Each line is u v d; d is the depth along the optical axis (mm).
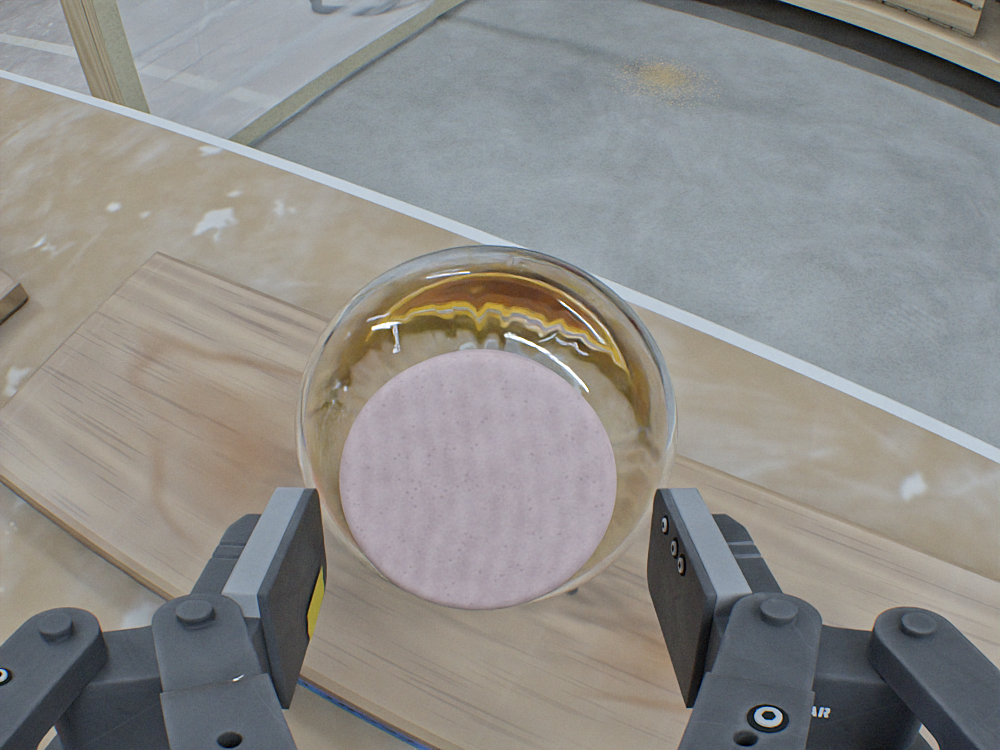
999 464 330
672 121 1764
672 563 126
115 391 340
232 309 370
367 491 98
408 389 97
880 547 288
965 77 1989
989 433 1216
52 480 310
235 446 321
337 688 259
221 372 346
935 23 1787
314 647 268
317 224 434
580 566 99
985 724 74
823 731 96
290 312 368
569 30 2051
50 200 462
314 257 418
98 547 293
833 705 94
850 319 1377
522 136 1723
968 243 1516
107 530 295
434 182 1623
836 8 1849
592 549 99
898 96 1883
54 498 304
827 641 100
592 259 1473
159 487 308
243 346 355
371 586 283
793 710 74
